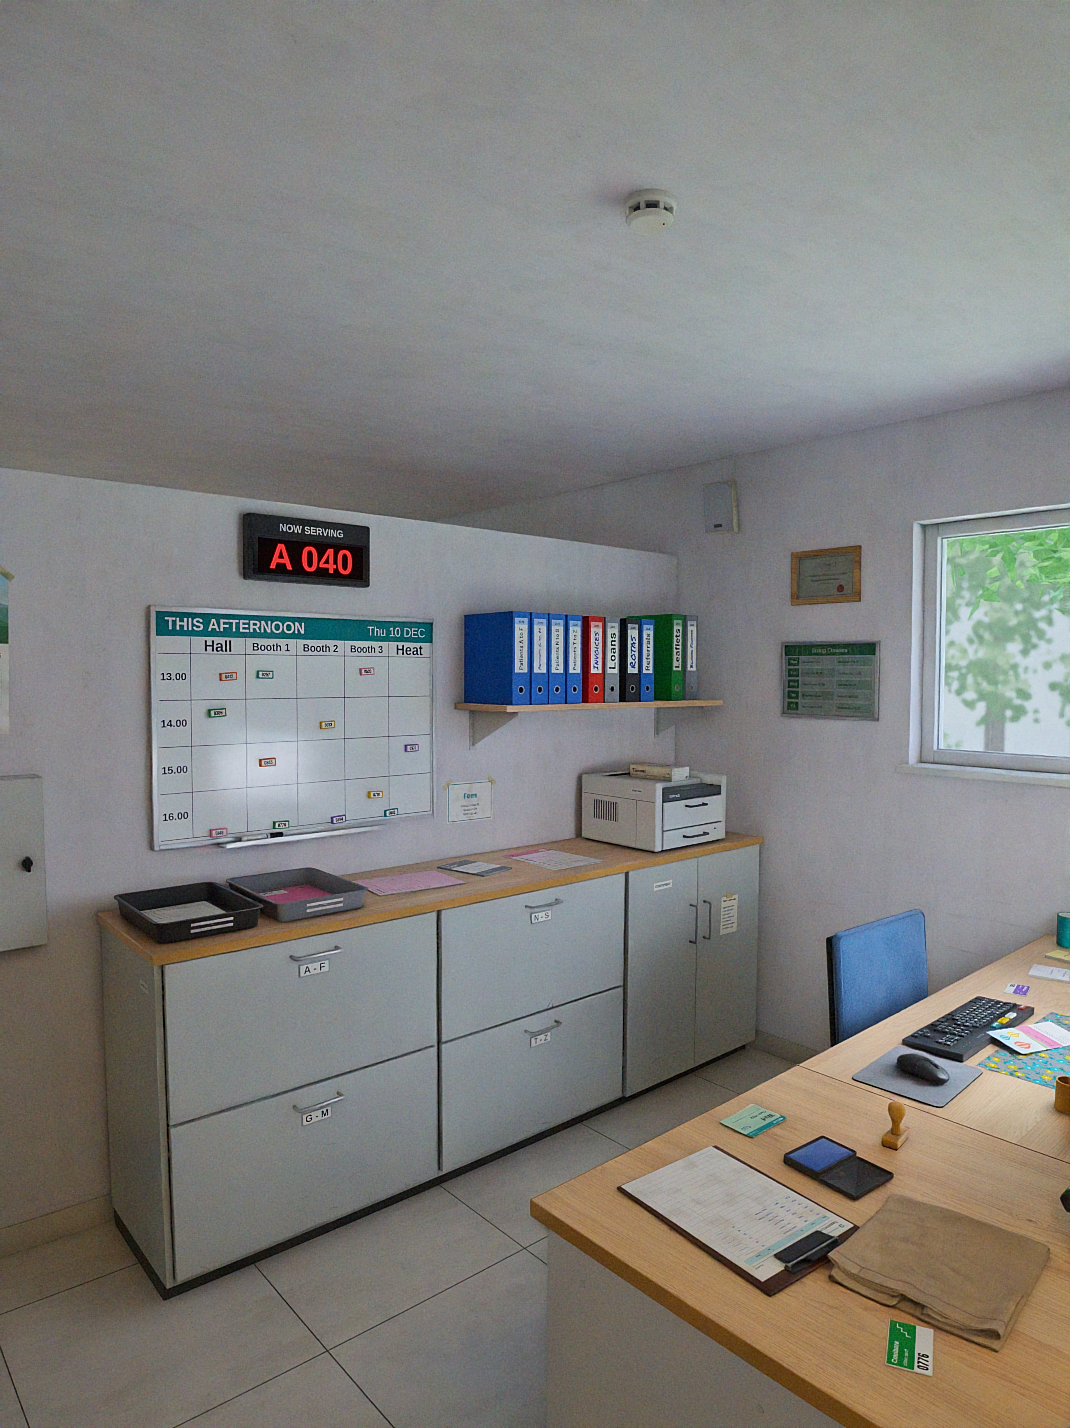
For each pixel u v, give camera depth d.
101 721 2.449
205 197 1.687
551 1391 1.372
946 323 2.286
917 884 3.195
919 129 1.452
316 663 2.856
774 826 3.651
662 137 1.496
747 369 2.675
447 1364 1.978
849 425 3.266
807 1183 1.439
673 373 2.720
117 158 1.545
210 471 4.068
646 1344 1.215
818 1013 3.512
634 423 3.278
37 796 2.268
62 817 2.390
